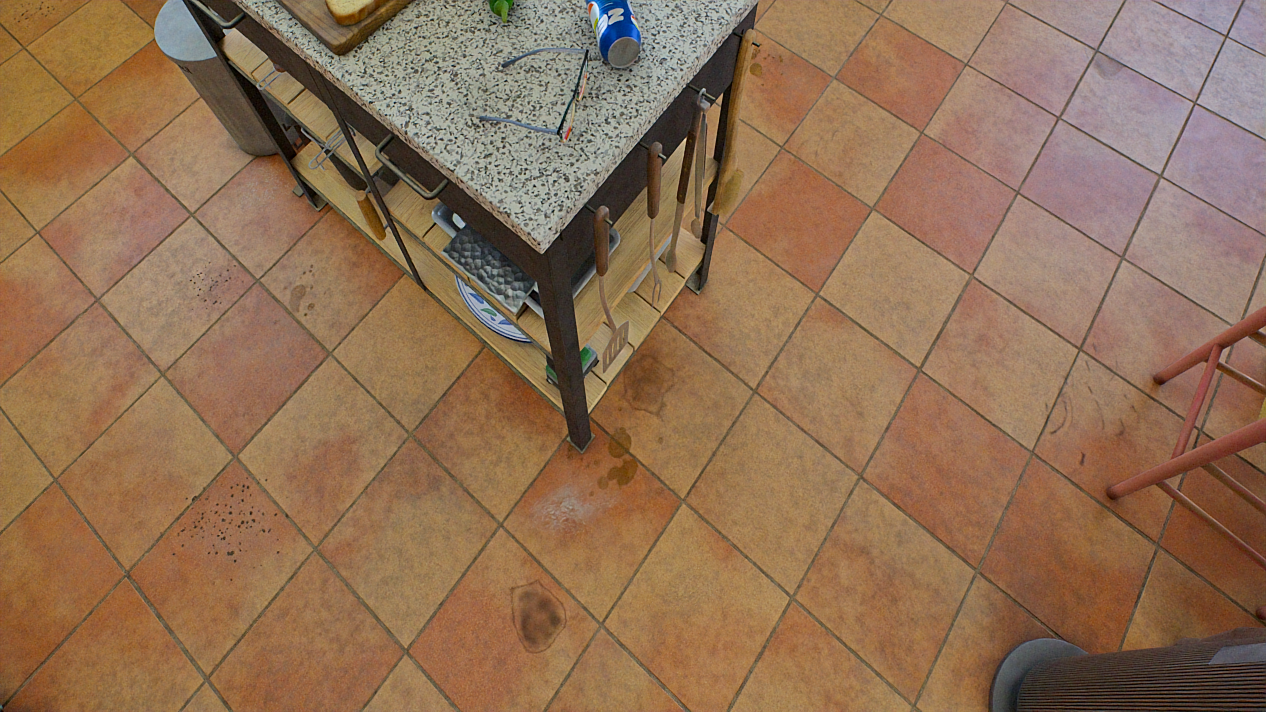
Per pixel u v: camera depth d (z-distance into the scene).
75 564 1.601
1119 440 1.690
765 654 1.509
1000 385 1.751
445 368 1.787
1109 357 1.778
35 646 1.532
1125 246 1.911
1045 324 1.818
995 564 1.577
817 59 2.197
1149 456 1.673
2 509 1.654
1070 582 1.560
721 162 1.424
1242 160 2.023
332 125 1.427
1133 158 2.030
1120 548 1.588
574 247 1.030
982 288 1.862
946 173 2.015
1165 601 1.542
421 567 1.590
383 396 1.758
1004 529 1.608
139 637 1.537
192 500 1.656
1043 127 2.080
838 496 1.644
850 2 2.298
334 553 1.605
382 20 1.017
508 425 1.724
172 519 1.640
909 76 2.165
